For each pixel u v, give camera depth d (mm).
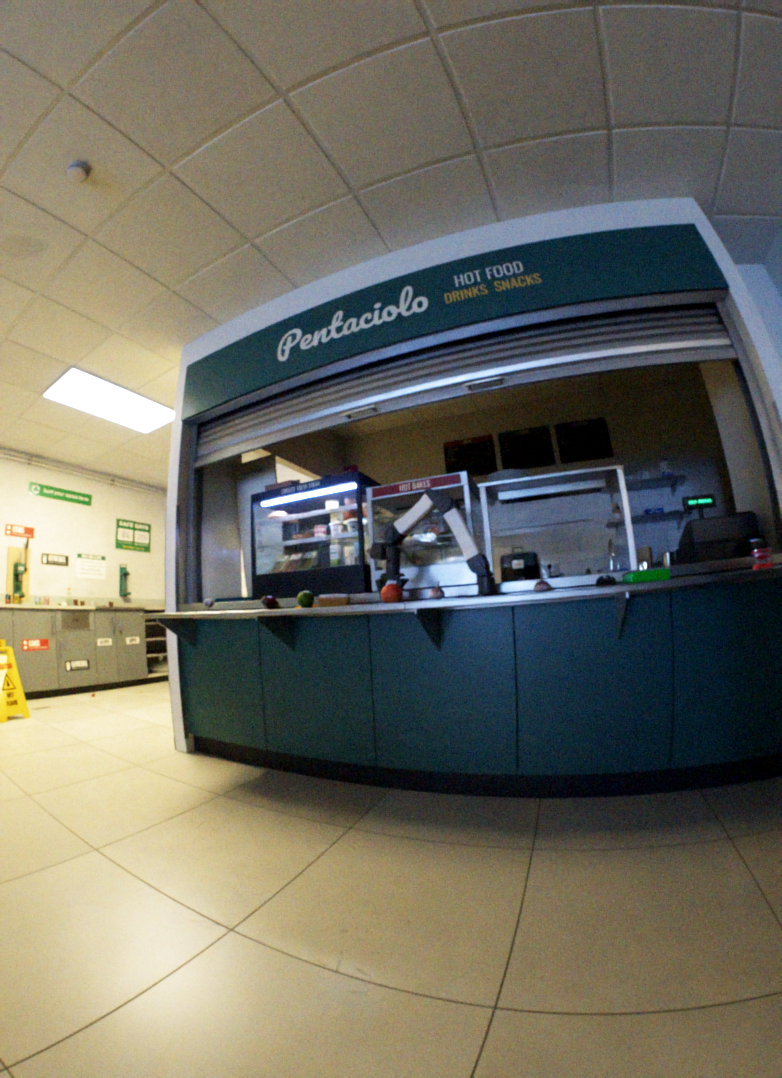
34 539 3840
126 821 1285
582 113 942
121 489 5024
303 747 1886
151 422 3597
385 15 622
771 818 803
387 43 740
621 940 592
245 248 1775
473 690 1581
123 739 2345
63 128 809
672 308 1392
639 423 3231
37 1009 345
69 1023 345
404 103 1010
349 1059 393
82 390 2813
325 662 1874
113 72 656
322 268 1998
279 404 2240
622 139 1016
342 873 1061
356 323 1922
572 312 1528
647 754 1259
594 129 1010
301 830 1346
